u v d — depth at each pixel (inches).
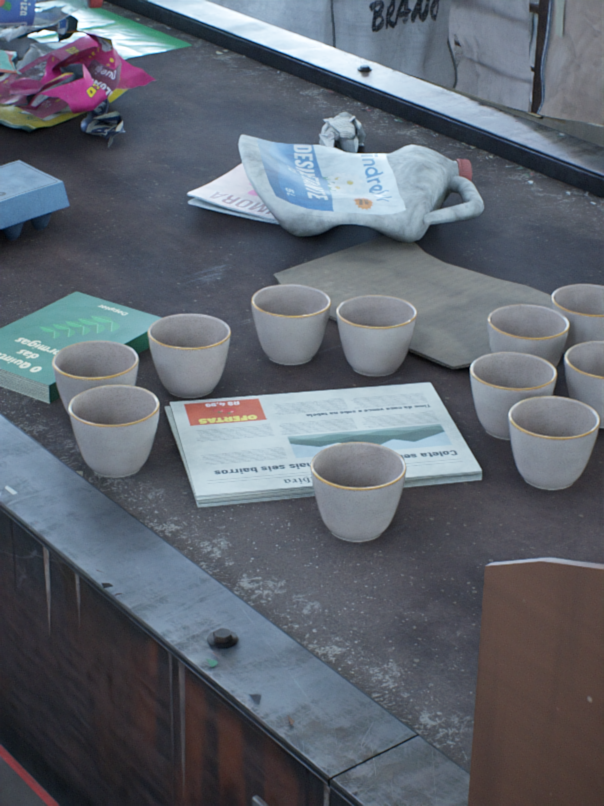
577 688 39.85
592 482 69.55
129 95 113.54
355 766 51.69
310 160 94.97
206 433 71.73
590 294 80.41
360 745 52.47
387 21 176.58
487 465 70.65
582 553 64.84
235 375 77.55
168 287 86.05
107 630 60.34
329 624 60.50
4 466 67.19
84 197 96.91
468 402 75.57
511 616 41.08
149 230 92.70
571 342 78.41
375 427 72.43
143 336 79.36
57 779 67.63
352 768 51.51
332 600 61.82
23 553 64.28
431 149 104.97
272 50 118.91
